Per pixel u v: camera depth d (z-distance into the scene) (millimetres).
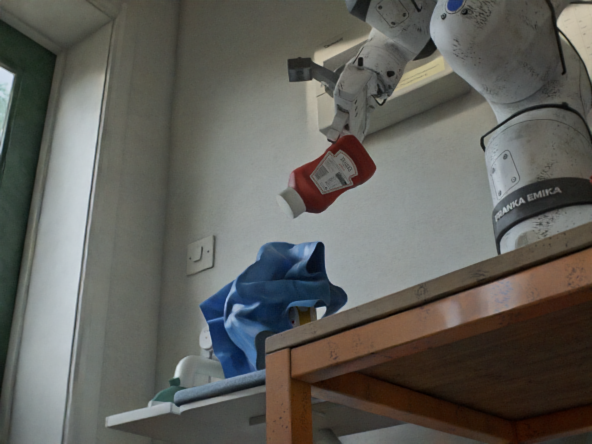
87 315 1647
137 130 2008
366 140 1659
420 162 1545
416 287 567
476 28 753
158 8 2264
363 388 699
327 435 1224
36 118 2032
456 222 1436
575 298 492
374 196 1584
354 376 695
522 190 716
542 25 776
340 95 1190
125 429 1286
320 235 1633
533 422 881
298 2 2001
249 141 1899
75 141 1927
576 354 684
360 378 701
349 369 609
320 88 1683
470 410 832
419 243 1469
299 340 632
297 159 1768
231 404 1140
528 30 767
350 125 1255
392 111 1581
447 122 1542
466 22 757
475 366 704
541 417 877
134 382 1717
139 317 1797
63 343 1623
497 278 526
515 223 713
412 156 1563
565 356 688
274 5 2061
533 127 742
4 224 1837
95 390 1591
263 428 1223
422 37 1224
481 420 843
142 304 1819
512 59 773
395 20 1217
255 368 1198
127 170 1926
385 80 1276
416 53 1262
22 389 1651
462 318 531
